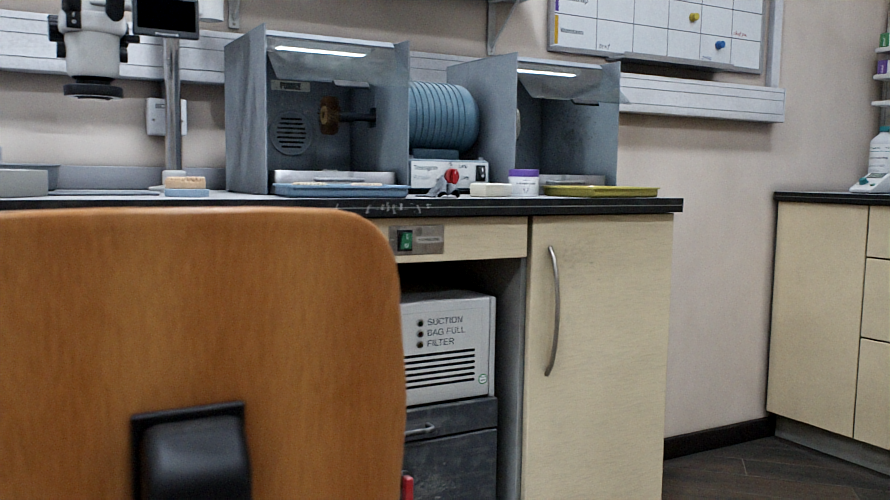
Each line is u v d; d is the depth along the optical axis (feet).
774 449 8.830
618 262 5.255
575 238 5.053
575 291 5.097
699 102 7.959
